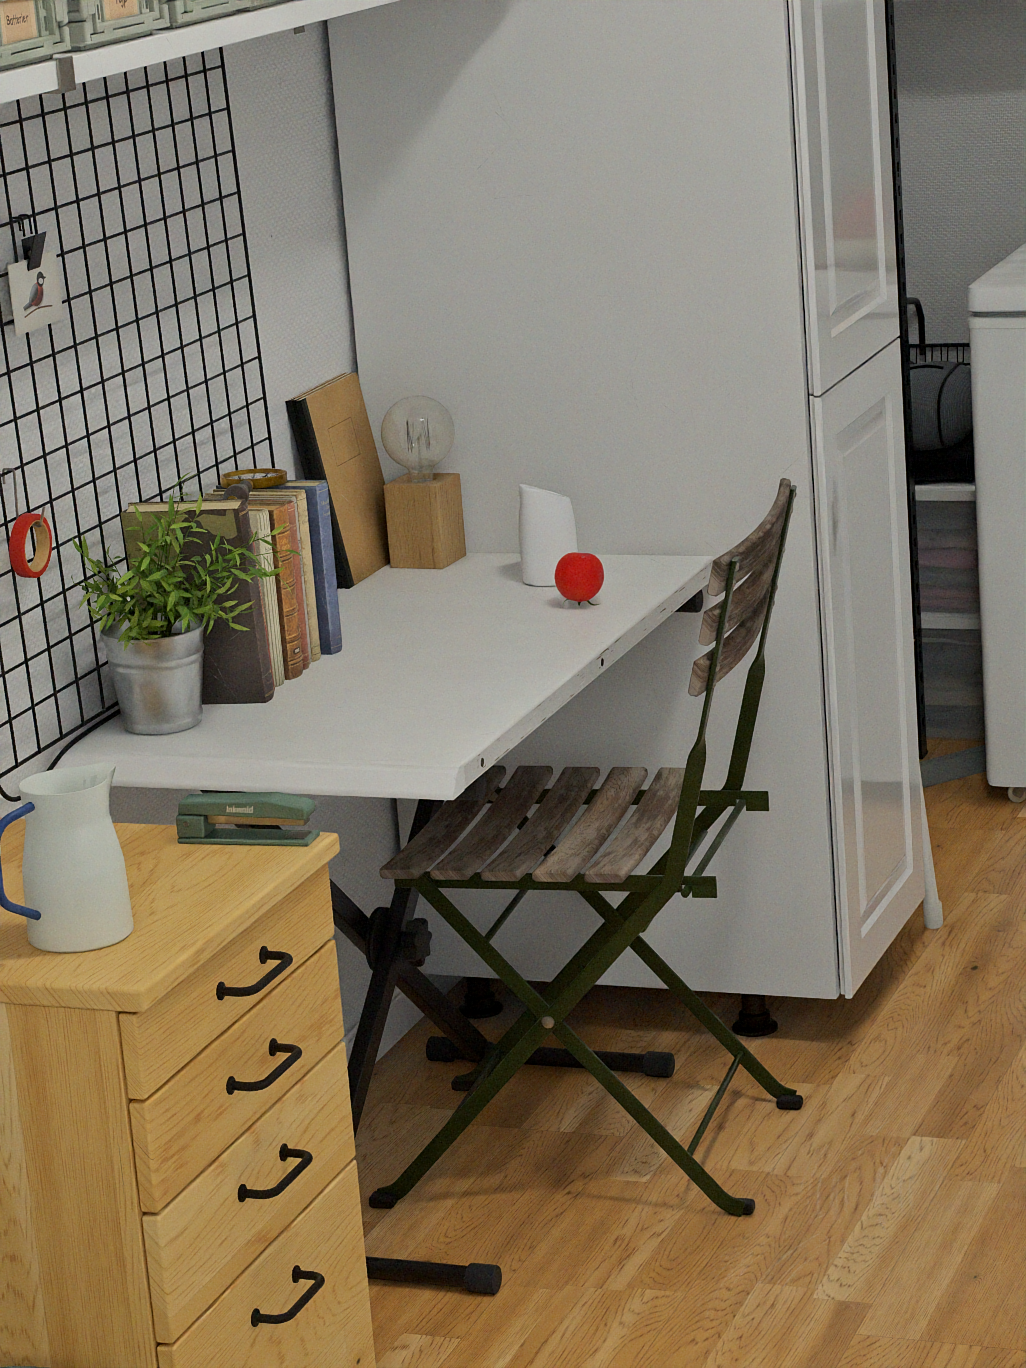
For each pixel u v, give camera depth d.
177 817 3.376
